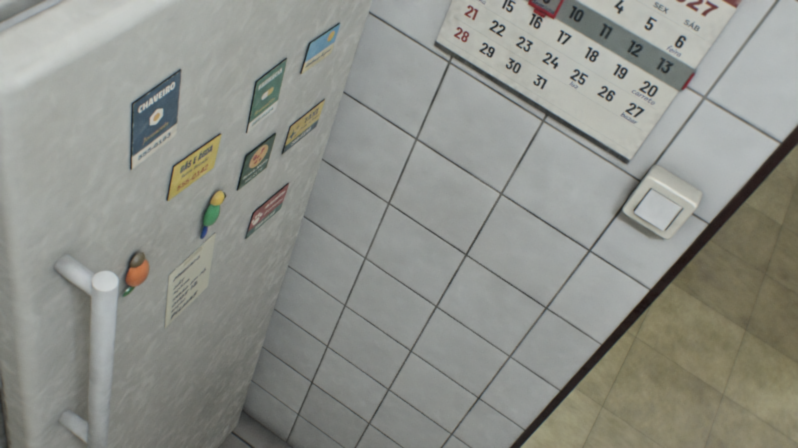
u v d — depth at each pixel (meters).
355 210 1.414
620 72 1.018
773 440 2.447
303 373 1.800
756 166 1.002
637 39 0.984
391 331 1.555
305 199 1.320
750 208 3.112
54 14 0.598
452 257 1.359
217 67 0.790
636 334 2.559
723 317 2.711
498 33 1.073
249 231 1.160
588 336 1.304
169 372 1.228
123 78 0.661
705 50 0.950
